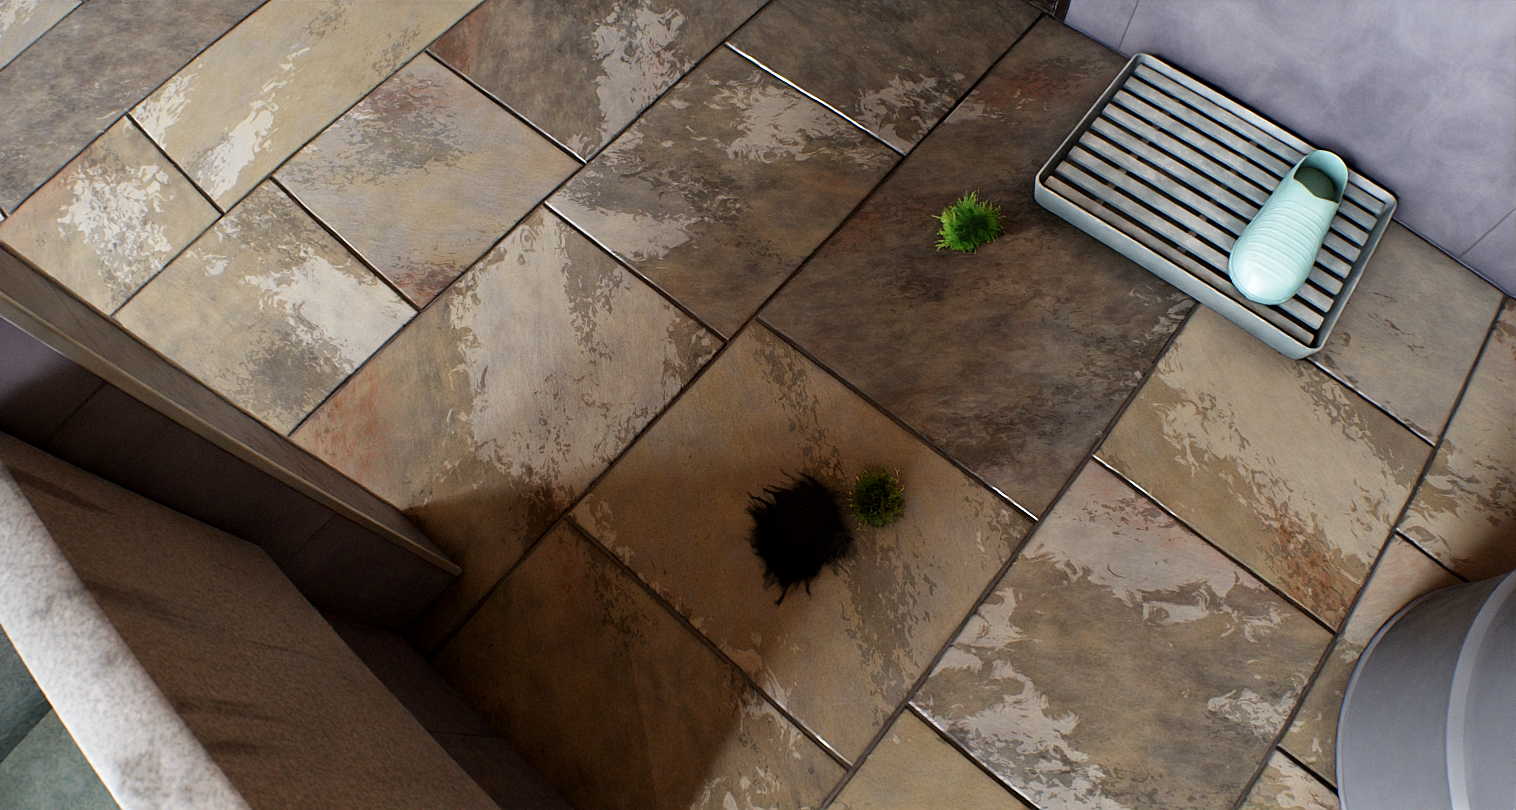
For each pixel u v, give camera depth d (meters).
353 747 0.491
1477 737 0.713
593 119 1.323
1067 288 1.181
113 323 0.594
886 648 0.999
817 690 0.983
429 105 1.347
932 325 1.165
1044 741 0.953
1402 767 0.812
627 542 1.058
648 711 0.979
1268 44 1.160
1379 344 1.135
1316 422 1.093
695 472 1.092
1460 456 1.068
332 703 0.525
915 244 1.217
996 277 1.191
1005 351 1.148
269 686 0.468
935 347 1.153
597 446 1.109
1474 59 0.967
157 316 1.209
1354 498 1.052
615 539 1.060
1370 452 1.074
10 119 1.390
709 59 1.367
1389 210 1.174
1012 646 0.996
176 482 0.589
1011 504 1.066
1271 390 1.113
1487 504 1.041
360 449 1.117
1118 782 0.932
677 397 1.137
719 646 1.006
